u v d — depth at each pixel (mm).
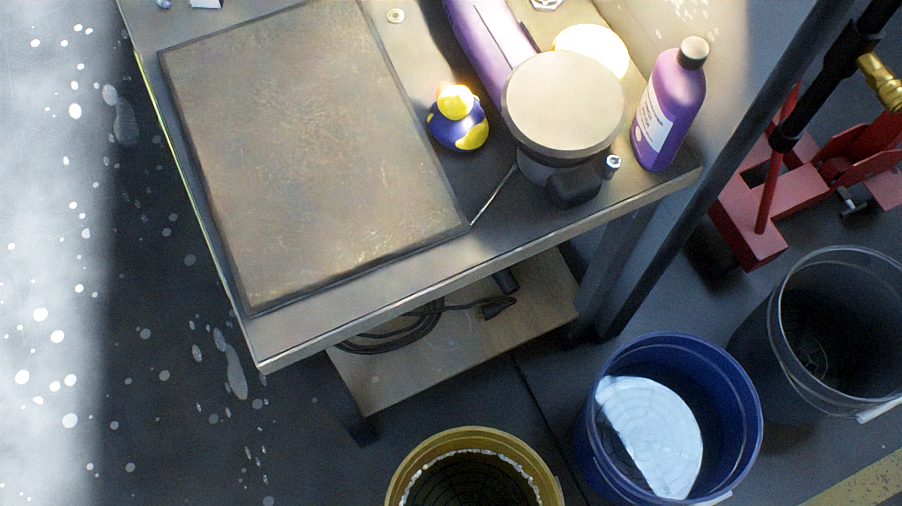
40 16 2134
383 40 1044
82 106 2025
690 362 1519
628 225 1130
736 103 884
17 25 2122
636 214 1092
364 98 993
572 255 1689
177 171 1955
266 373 909
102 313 1813
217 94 993
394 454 1699
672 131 876
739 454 1413
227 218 928
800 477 1686
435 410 1736
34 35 2110
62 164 1960
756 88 837
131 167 1959
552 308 1560
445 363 1516
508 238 937
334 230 923
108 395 1741
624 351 1439
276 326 893
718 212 1739
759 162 1830
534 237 937
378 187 945
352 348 1526
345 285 912
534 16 1061
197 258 1867
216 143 966
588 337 1802
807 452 1707
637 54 1052
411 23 1055
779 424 1730
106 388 1747
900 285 1502
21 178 1945
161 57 1014
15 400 1734
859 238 1902
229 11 1060
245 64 1011
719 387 1500
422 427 1721
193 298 1829
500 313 1555
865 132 1709
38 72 2065
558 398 1748
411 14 1061
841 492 1675
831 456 1704
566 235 964
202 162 956
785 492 1674
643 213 1104
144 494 1661
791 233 1906
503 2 979
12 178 1944
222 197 938
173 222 1902
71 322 1804
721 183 1075
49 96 2036
